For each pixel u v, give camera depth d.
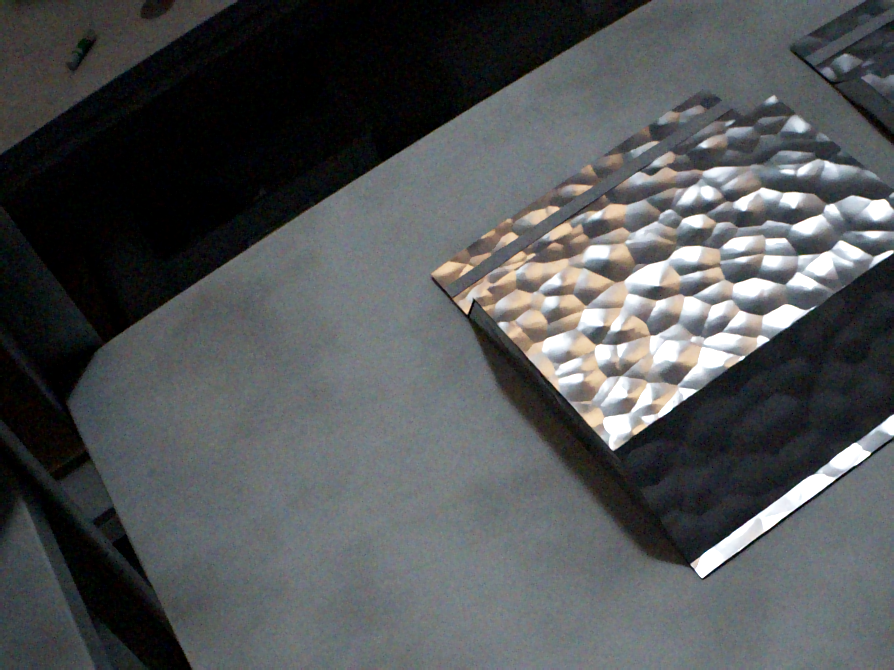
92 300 2.447
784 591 0.649
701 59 0.816
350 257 0.805
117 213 2.577
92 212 2.596
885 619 0.632
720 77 0.806
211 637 0.708
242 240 2.291
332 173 2.293
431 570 0.696
